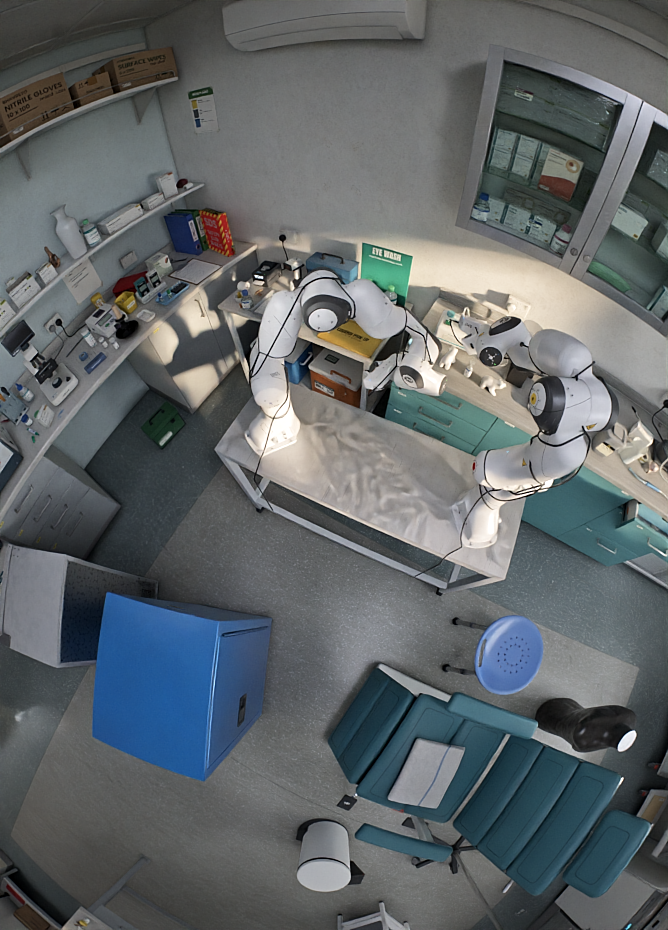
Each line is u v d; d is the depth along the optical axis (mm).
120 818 991
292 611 1746
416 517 1153
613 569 1759
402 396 1554
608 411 523
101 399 2054
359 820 1143
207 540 1925
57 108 513
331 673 1587
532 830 509
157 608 935
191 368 2007
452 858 881
